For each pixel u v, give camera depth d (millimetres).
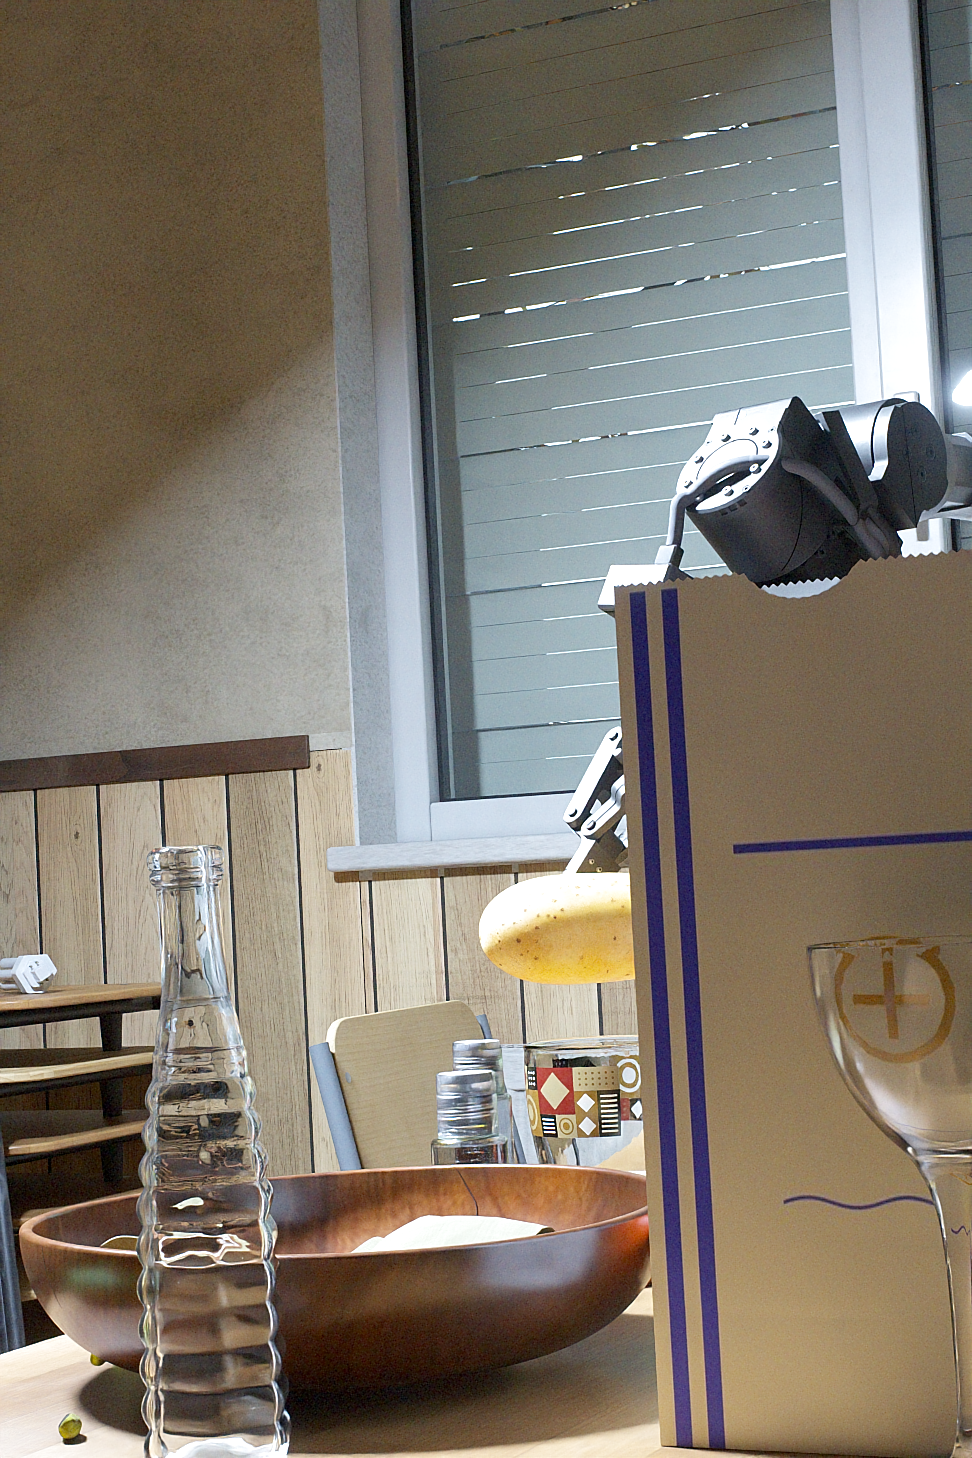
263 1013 2988
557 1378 895
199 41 3082
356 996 2931
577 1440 793
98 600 3119
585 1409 839
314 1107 2951
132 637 3094
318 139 2999
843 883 762
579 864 1155
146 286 3104
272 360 3017
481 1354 843
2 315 3204
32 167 3191
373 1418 842
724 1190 774
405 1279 818
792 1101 766
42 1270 876
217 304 3056
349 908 2940
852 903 761
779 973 769
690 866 783
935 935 749
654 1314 782
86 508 3133
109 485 3118
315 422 2986
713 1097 776
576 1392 868
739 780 777
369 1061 2062
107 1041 2813
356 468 3002
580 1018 2799
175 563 3069
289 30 3023
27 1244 890
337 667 2959
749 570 1165
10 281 3200
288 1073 2969
